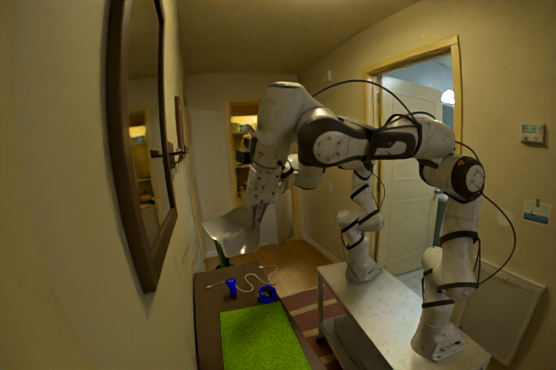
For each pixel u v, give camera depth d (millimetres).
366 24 1571
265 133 474
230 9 1246
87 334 156
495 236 1139
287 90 420
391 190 2210
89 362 143
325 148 417
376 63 1668
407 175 2240
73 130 171
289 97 428
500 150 1021
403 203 2318
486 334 1183
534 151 853
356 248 1291
